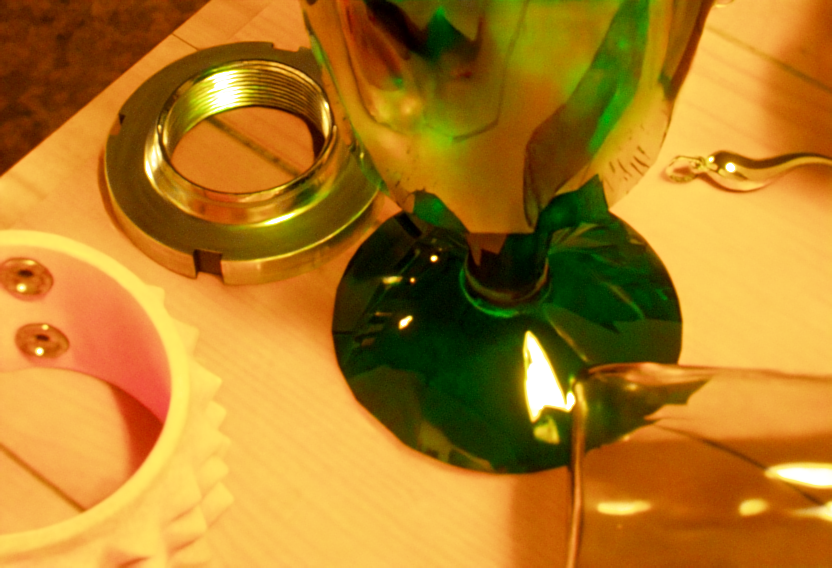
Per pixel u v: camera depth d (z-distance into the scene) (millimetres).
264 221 382
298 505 348
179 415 318
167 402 349
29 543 303
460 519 345
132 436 359
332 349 371
